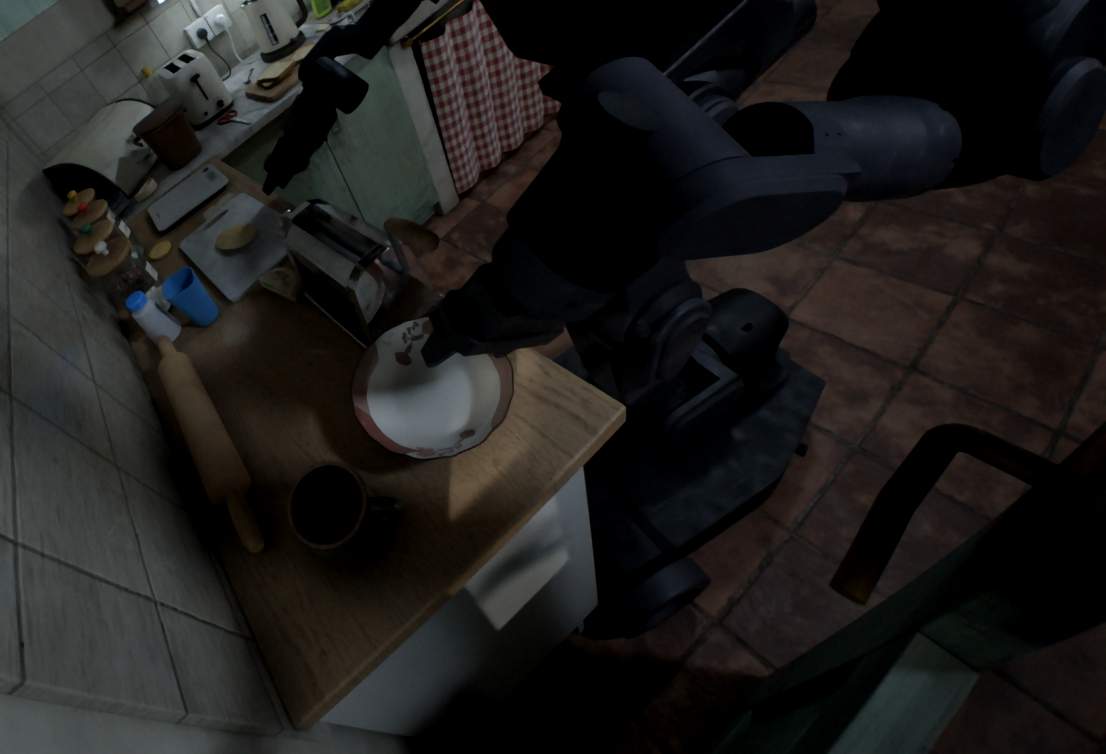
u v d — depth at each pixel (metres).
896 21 0.274
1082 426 0.728
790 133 0.266
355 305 0.601
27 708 0.229
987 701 0.600
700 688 0.809
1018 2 0.221
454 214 2.002
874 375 0.980
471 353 0.402
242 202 1.099
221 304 0.891
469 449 0.458
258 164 1.523
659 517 0.898
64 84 1.697
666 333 0.682
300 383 0.677
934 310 0.990
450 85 1.692
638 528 0.872
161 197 1.371
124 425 0.606
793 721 0.413
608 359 0.938
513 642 0.696
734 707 0.769
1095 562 0.159
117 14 1.675
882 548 0.217
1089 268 0.858
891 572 0.773
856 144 0.255
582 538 0.630
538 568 0.588
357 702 0.488
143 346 0.917
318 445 0.596
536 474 0.458
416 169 1.833
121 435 0.573
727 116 0.491
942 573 0.305
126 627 0.324
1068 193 0.963
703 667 0.826
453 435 0.510
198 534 0.556
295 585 0.494
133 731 0.275
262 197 1.094
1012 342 0.873
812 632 0.780
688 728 0.781
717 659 0.824
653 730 0.803
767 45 0.491
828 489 0.901
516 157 2.057
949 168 0.265
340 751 0.473
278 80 1.489
